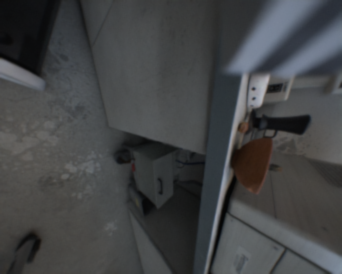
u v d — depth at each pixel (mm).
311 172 349
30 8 356
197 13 170
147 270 1153
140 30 268
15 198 524
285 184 297
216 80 150
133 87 362
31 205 570
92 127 713
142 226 843
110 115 618
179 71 221
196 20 174
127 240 1190
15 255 521
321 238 172
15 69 358
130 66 342
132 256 1315
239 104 150
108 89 532
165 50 231
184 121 246
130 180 1009
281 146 563
